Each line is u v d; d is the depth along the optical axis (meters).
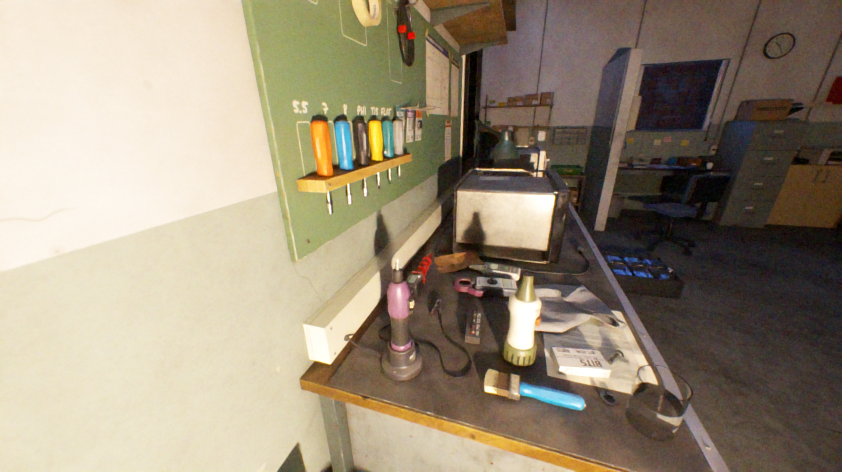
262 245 0.508
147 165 0.339
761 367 1.765
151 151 0.341
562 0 4.216
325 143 0.543
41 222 0.267
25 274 0.261
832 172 3.658
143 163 0.335
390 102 0.907
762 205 3.817
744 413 1.495
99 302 0.310
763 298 2.425
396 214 1.085
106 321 0.317
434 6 1.186
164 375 0.378
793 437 1.379
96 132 0.296
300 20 0.521
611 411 0.545
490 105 4.767
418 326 0.784
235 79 0.432
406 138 1.052
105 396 0.322
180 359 0.395
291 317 0.596
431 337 0.743
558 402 0.549
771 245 3.398
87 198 0.294
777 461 1.286
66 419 0.294
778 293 2.487
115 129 0.309
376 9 0.687
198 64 0.381
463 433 0.535
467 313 0.832
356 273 0.837
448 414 0.547
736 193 3.858
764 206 3.815
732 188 3.860
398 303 0.578
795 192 3.829
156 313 0.362
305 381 0.630
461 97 1.940
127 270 0.330
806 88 3.770
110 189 0.310
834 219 3.802
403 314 0.589
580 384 0.602
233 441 0.489
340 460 0.732
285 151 0.517
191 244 0.394
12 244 0.252
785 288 2.556
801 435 1.387
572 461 0.478
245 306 0.487
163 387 0.378
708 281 2.691
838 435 1.384
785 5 3.586
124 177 0.320
